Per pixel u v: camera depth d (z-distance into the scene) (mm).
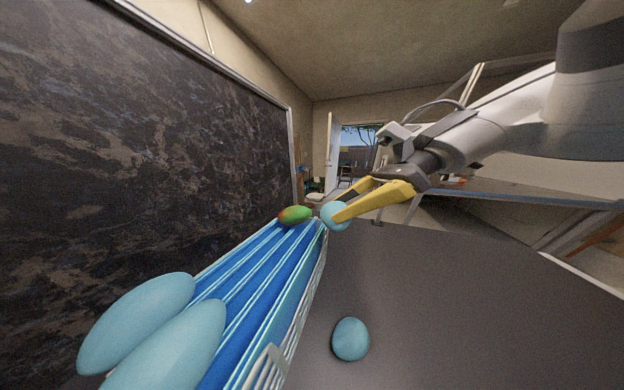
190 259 333
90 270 202
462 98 751
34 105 149
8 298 155
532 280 377
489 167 1595
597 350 241
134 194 229
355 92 2331
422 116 2257
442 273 396
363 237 566
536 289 351
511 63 645
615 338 257
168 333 92
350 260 440
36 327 173
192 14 893
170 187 271
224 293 182
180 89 258
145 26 207
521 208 1410
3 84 135
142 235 247
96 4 170
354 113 2590
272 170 578
